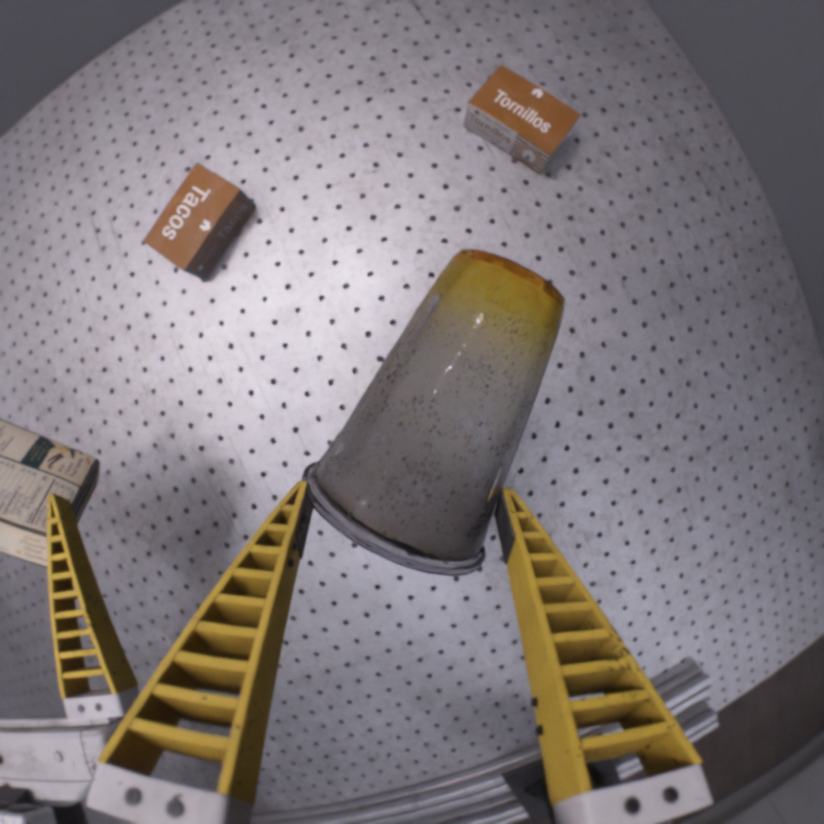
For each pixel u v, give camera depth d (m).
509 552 0.157
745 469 0.377
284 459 0.372
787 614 0.395
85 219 0.350
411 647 0.389
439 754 0.403
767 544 0.385
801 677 1.273
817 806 0.943
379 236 0.357
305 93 0.343
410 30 0.337
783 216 0.342
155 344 0.363
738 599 0.391
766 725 1.293
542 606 0.123
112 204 0.349
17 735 0.126
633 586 0.386
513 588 0.149
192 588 0.383
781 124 0.282
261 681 0.101
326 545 0.379
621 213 0.355
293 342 0.364
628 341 0.366
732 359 0.368
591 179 0.353
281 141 0.347
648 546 0.383
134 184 0.348
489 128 0.327
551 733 0.096
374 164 0.354
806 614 0.396
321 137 0.348
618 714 0.101
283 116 0.345
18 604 0.387
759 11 0.221
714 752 1.297
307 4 0.332
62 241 0.351
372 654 0.390
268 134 0.346
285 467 0.373
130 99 0.338
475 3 0.334
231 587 0.125
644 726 0.087
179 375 0.365
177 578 0.382
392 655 0.390
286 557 0.135
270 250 0.357
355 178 0.352
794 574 0.390
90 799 0.057
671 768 0.082
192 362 0.364
